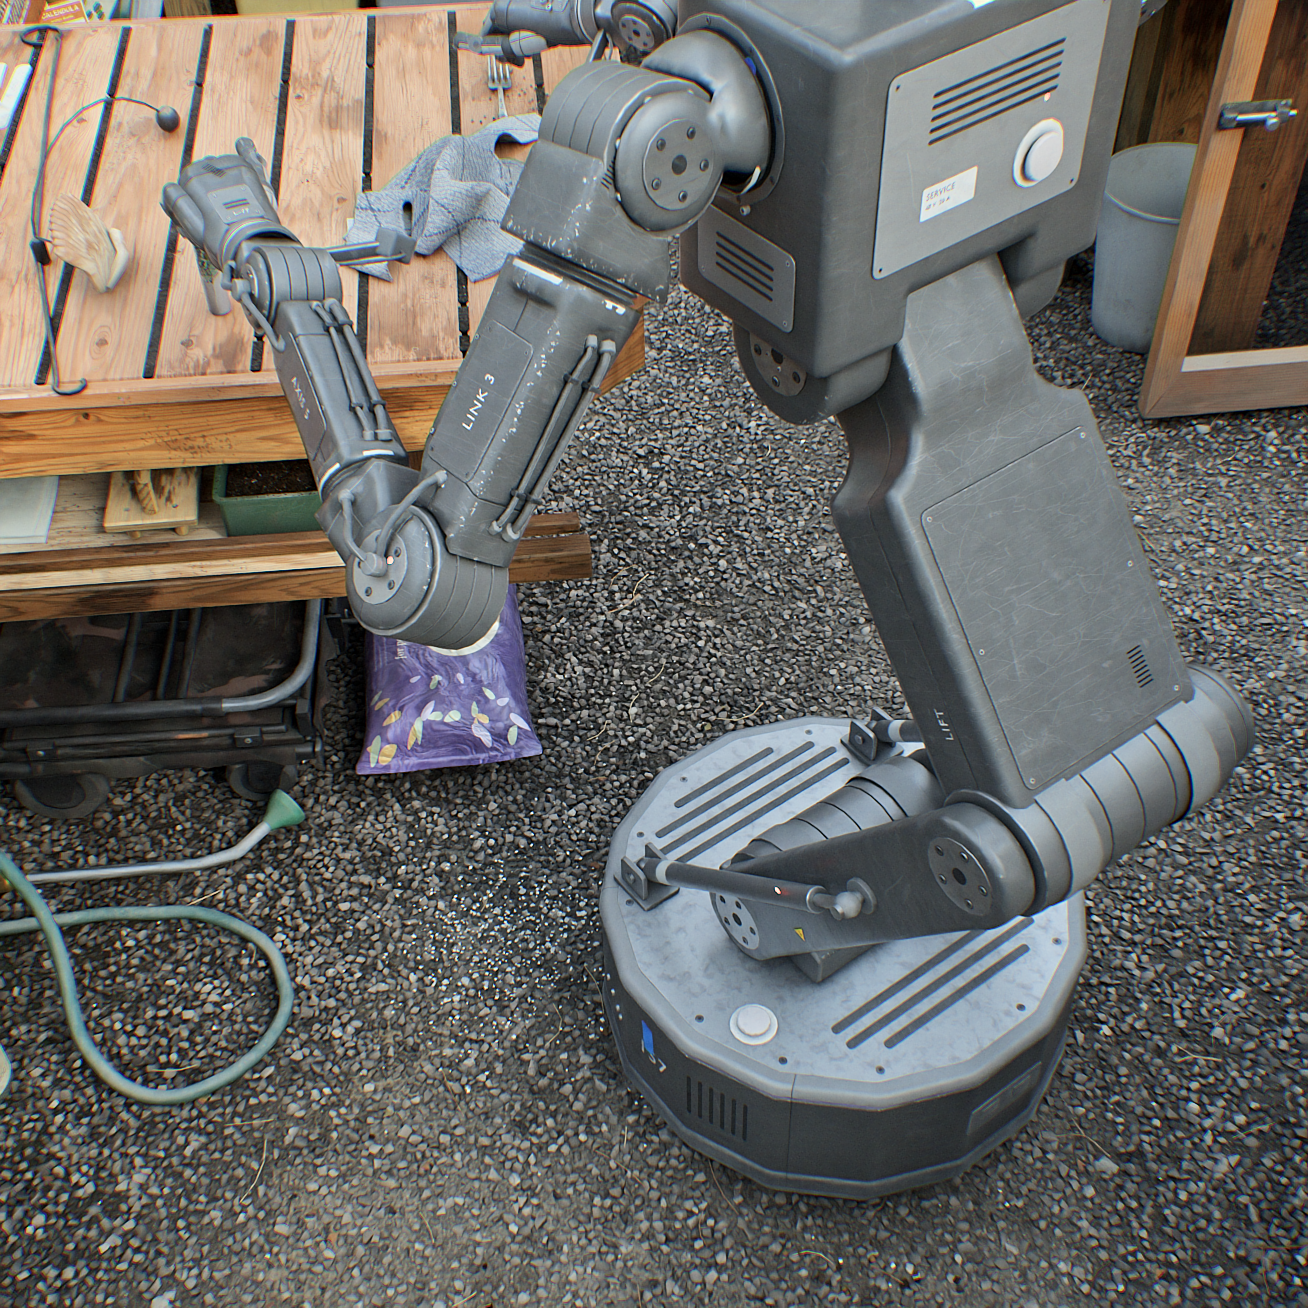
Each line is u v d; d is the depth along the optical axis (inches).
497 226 67.28
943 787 54.47
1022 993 68.37
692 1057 67.62
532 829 87.66
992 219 48.04
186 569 69.47
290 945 82.88
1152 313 113.02
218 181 55.37
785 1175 70.02
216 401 62.68
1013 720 51.64
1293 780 88.96
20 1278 71.55
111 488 70.45
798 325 47.12
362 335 63.44
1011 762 51.67
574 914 84.05
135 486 70.51
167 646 87.18
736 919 68.39
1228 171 97.52
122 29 81.39
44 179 71.73
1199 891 84.22
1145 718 54.07
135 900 85.31
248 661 86.46
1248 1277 70.54
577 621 98.92
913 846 54.49
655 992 68.81
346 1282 71.07
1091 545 53.01
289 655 87.00
